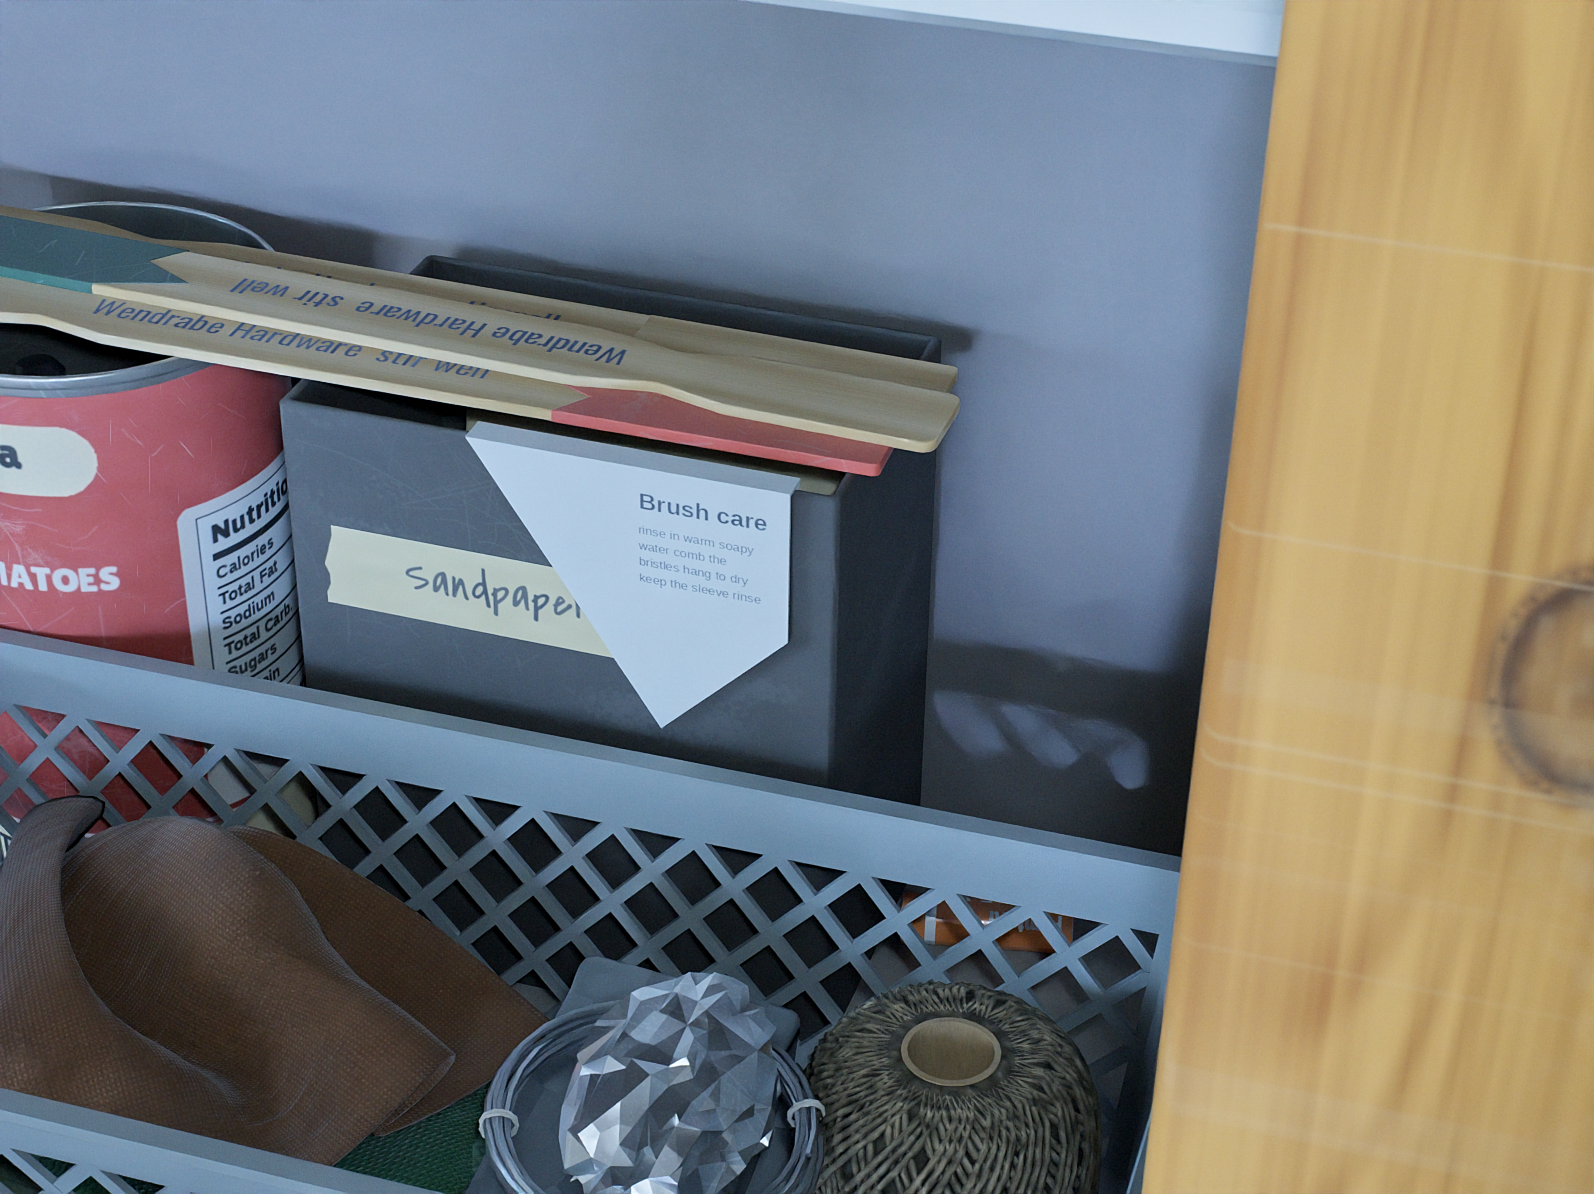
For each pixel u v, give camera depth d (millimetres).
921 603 793
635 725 742
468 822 778
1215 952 340
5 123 836
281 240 828
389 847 757
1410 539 309
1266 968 339
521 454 705
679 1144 636
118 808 803
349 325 743
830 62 746
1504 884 324
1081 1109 670
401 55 784
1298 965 337
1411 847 326
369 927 734
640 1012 656
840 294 781
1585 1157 337
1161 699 818
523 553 724
